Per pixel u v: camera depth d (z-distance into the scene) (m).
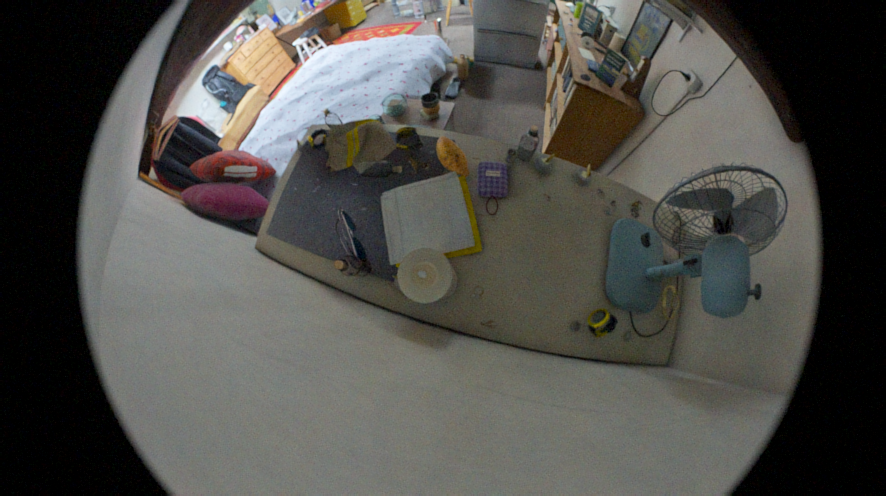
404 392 0.133
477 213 0.447
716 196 0.120
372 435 0.076
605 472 0.053
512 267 0.421
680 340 0.323
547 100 1.310
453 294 0.420
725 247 0.124
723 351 0.163
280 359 0.105
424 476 0.057
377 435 0.078
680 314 0.355
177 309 0.064
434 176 0.468
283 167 1.020
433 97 0.831
